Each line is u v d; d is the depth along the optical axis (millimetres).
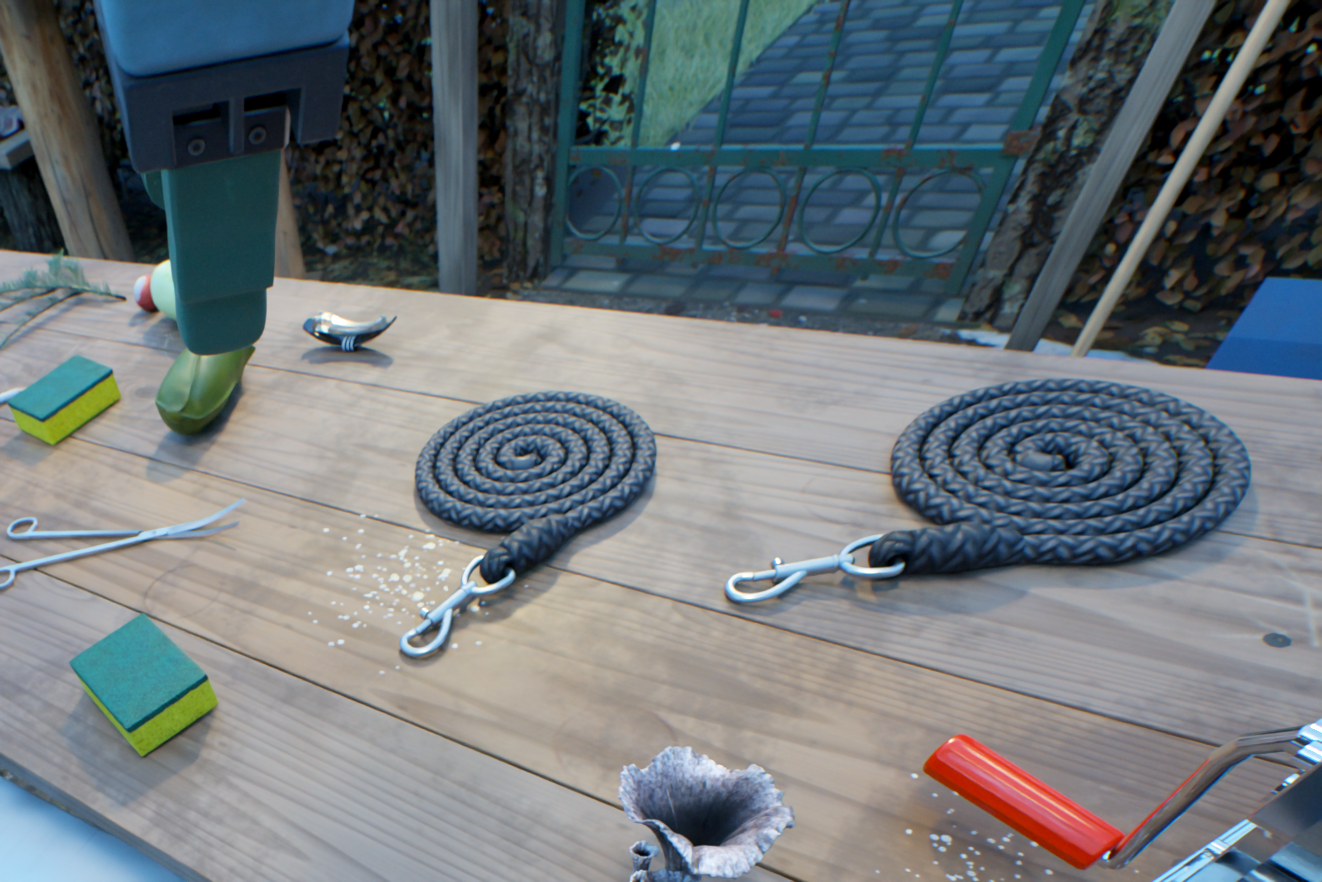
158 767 571
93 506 779
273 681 593
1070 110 1535
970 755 401
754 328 702
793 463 598
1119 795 412
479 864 471
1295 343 1323
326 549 664
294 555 669
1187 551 482
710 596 545
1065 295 1752
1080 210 1483
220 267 230
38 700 639
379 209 2554
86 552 731
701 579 555
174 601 670
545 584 586
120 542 727
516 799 490
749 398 651
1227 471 489
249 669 605
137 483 785
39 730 620
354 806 514
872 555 512
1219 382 550
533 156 2133
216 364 779
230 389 801
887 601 511
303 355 852
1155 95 1343
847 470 582
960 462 542
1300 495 486
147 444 821
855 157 1775
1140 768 417
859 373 638
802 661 500
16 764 610
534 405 681
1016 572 501
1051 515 501
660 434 652
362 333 815
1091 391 552
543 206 2203
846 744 462
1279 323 1323
